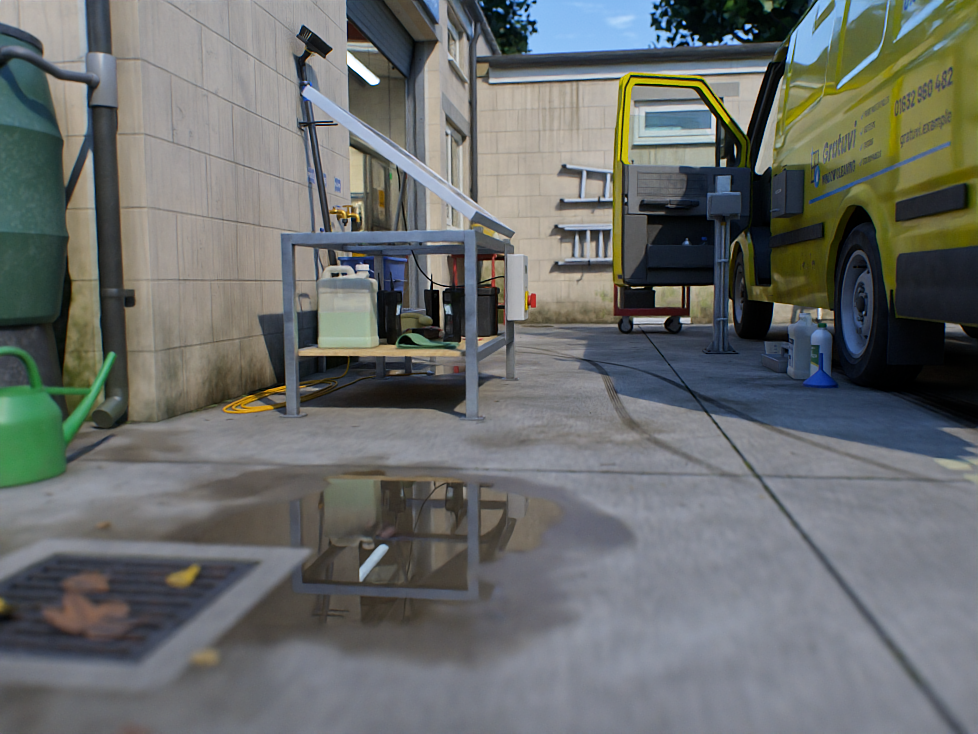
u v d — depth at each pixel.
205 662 0.946
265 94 3.452
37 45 2.321
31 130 2.234
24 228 2.224
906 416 2.628
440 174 7.135
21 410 1.809
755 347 5.415
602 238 8.662
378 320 3.301
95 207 2.589
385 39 6.331
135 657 0.968
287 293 2.674
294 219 3.781
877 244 3.147
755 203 6.309
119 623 1.074
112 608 1.111
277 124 3.580
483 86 8.688
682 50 8.351
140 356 2.614
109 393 2.534
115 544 1.389
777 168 4.872
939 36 2.530
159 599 1.150
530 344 5.839
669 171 5.755
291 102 3.738
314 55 3.831
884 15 3.120
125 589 1.194
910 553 1.311
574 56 8.383
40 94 2.298
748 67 8.279
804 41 4.546
